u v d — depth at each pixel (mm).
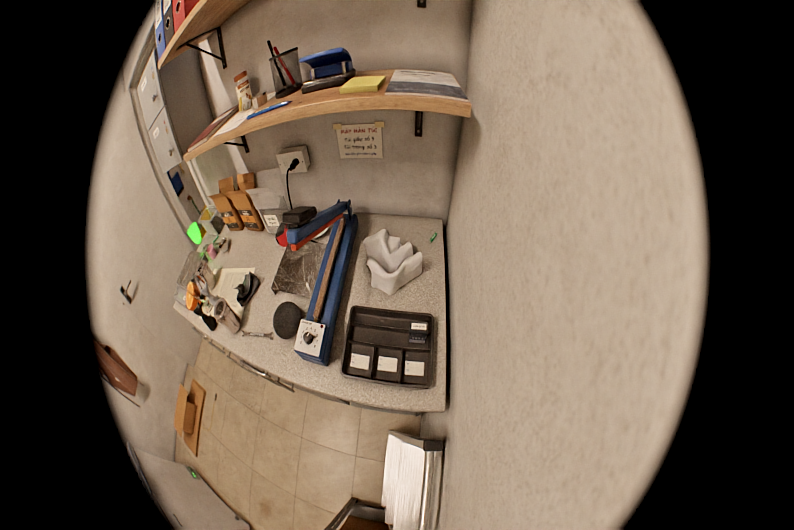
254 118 329
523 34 145
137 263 504
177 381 879
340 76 356
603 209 81
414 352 516
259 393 1131
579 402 81
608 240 77
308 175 703
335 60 370
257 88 464
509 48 189
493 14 209
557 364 119
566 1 57
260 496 683
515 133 214
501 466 160
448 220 745
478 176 386
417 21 357
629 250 57
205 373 1100
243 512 541
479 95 349
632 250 54
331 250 616
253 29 323
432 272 651
